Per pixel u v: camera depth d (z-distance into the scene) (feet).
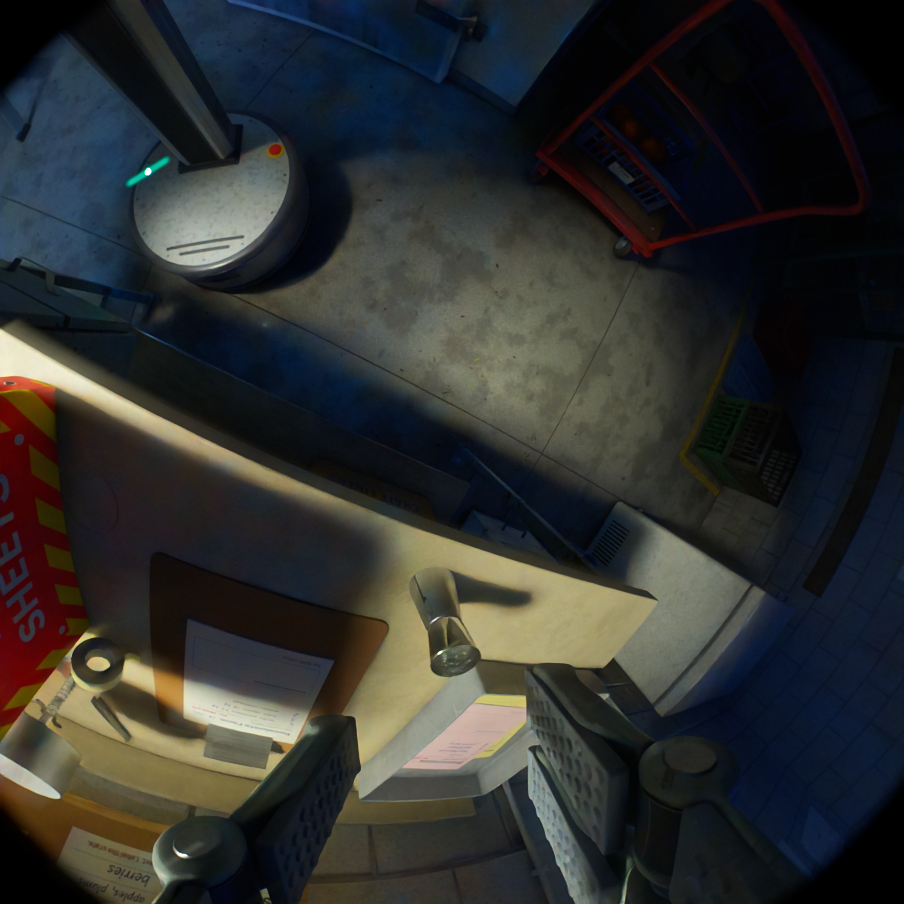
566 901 0.832
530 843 1.188
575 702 0.165
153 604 0.673
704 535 5.815
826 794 1.487
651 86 2.012
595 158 2.583
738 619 2.452
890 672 1.680
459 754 1.243
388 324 3.343
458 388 3.747
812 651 2.923
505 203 3.200
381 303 3.257
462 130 2.798
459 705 0.905
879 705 1.592
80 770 0.572
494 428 4.012
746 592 2.531
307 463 2.789
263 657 0.801
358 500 0.784
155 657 0.719
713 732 2.880
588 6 1.161
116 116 1.645
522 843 1.217
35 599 0.423
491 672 0.985
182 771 0.873
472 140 2.864
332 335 3.232
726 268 4.243
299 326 3.120
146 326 2.628
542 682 0.208
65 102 1.262
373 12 1.623
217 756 0.818
